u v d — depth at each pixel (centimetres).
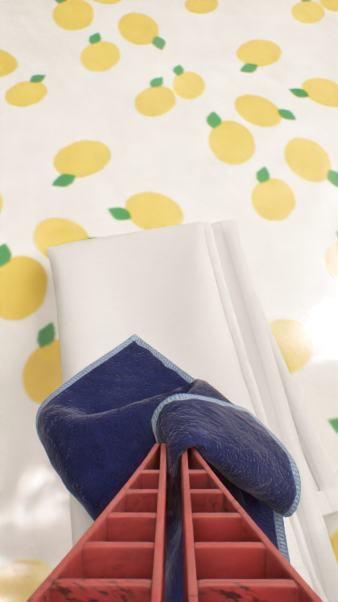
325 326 34.0
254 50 47.4
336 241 37.5
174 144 40.8
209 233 33.3
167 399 18.3
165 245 32.4
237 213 38.0
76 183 38.1
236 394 24.9
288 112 43.7
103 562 10.8
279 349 30.1
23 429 29.2
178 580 18.8
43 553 26.3
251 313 29.8
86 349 27.1
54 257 32.0
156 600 9.0
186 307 28.6
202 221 37.4
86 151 39.7
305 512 23.9
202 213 37.7
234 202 38.5
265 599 9.4
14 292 33.3
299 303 34.7
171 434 16.4
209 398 19.6
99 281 30.6
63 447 22.0
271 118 43.2
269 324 33.7
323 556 22.9
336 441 30.3
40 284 33.8
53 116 41.2
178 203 38.0
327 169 40.9
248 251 36.4
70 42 45.8
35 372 30.9
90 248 32.5
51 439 22.5
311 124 43.2
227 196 38.7
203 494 13.4
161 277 30.6
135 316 29.0
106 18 47.9
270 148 41.5
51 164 38.8
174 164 39.8
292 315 34.2
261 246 36.7
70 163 39.0
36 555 26.2
